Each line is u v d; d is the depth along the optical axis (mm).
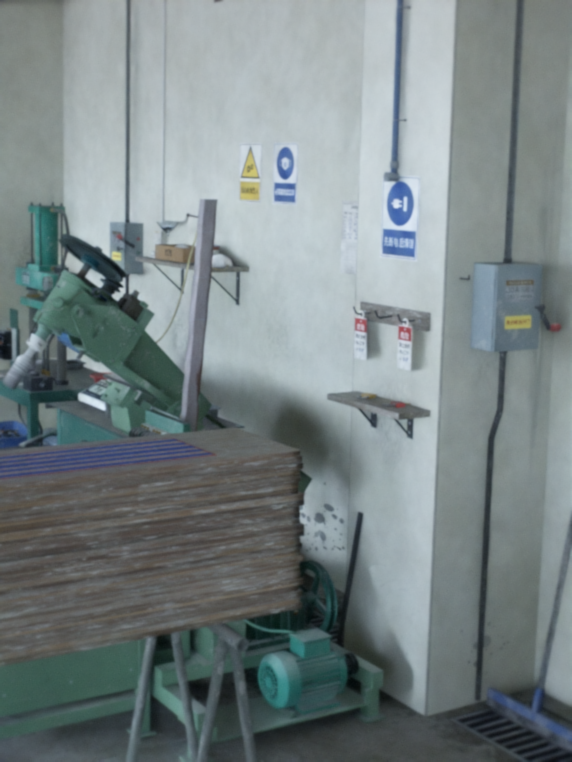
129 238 6741
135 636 2786
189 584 2837
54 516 2639
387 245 4175
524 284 3970
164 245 6292
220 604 2897
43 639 2666
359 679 4153
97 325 3973
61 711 3835
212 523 2850
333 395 4273
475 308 4002
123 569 2740
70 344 4107
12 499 2578
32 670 3747
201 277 3899
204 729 2882
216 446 2965
